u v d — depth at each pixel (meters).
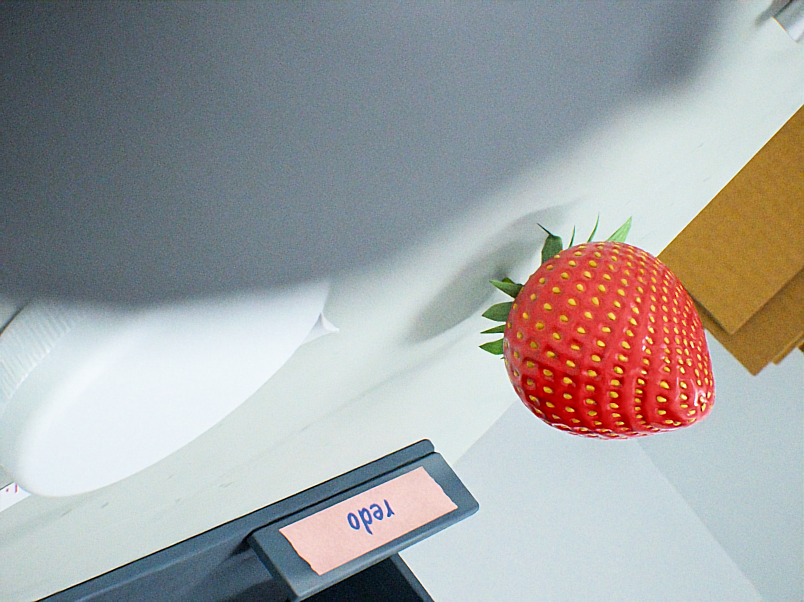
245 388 0.234
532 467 1.085
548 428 1.125
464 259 0.300
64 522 0.275
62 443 0.204
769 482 1.119
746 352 1.025
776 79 0.339
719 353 1.125
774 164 0.969
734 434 1.129
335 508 0.366
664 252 1.019
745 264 0.997
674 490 1.164
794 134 0.958
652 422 0.284
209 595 0.373
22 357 0.196
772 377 1.104
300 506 0.361
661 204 0.362
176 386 0.214
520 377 0.295
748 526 1.135
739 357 1.028
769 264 0.991
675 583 1.091
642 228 0.369
